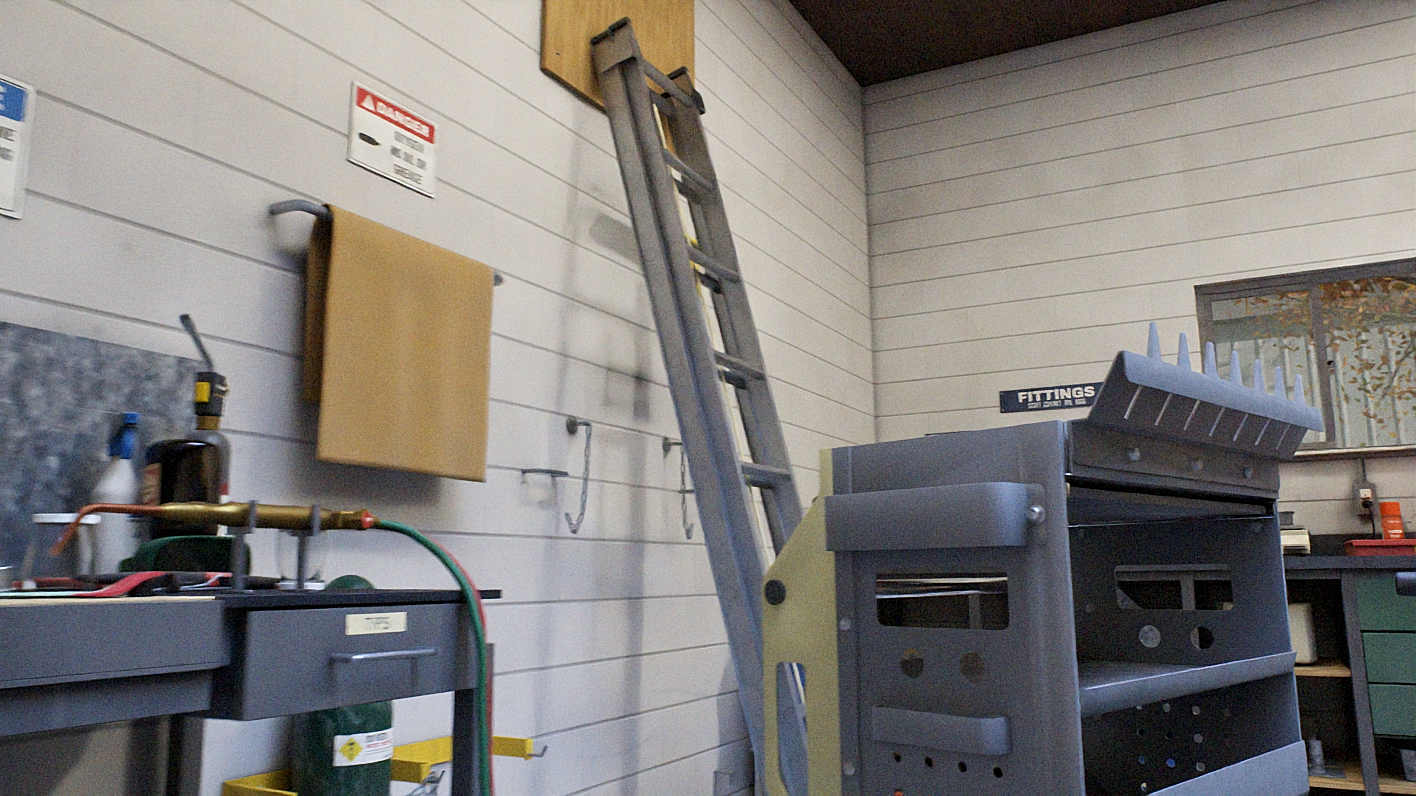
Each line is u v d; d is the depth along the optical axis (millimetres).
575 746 2616
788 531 2839
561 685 2589
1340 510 3971
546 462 2621
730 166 3760
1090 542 1735
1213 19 4469
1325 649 3927
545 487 2607
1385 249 4028
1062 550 1084
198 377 1626
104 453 1570
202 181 1804
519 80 2664
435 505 2251
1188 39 4507
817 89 4660
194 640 981
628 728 2838
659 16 3336
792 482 2842
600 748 2712
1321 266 4127
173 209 1749
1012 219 4772
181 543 1390
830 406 4437
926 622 4687
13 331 1468
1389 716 3253
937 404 4815
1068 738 1055
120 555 1466
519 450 2528
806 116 4503
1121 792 1648
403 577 2146
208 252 1802
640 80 2893
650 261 2746
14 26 1539
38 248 1542
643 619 2958
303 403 1958
